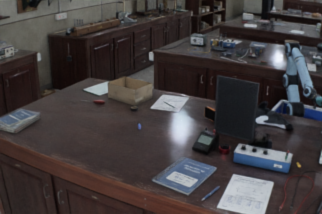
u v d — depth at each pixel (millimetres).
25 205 2290
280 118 2331
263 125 2373
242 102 2123
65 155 1992
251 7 14099
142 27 6383
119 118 2471
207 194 1668
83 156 1987
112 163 1924
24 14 4949
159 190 1699
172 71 4261
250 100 2089
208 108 2435
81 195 1957
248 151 1909
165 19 7068
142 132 2275
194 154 2021
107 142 2146
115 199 1830
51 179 2046
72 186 1961
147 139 2187
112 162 1934
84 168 1871
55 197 2101
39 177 2093
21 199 2290
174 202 1632
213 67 4013
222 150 2008
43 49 5439
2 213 2515
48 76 5652
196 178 1772
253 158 1870
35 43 5264
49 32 5479
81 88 3040
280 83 3687
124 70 6116
